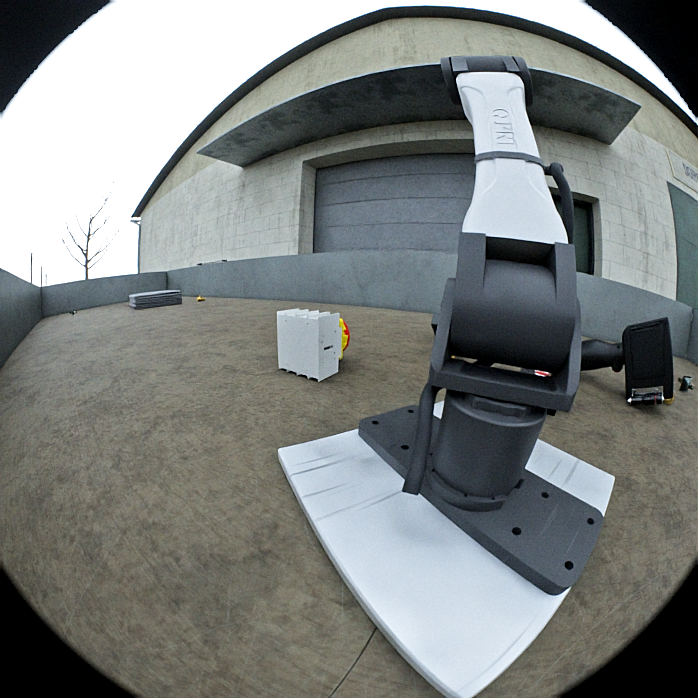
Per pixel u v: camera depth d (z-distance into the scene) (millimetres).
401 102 2025
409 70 1431
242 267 1641
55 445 117
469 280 117
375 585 78
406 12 1522
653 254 1320
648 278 1447
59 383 227
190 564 82
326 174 3588
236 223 4165
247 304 1297
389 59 2184
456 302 120
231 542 105
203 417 233
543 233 99
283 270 1477
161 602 51
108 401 223
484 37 1355
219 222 4392
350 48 2325
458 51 1692
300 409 269
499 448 101
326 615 69
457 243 3011
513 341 109
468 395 121
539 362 108
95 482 107
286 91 3069
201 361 399
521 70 95
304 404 281
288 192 3518
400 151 2870
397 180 3137
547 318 96
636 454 125
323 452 180
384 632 56
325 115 2397
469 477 111
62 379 242
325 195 3695
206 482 148
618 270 1700
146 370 335
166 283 2260
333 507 128
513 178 108
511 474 104
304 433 225
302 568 96
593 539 60
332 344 358
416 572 84
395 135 2594
